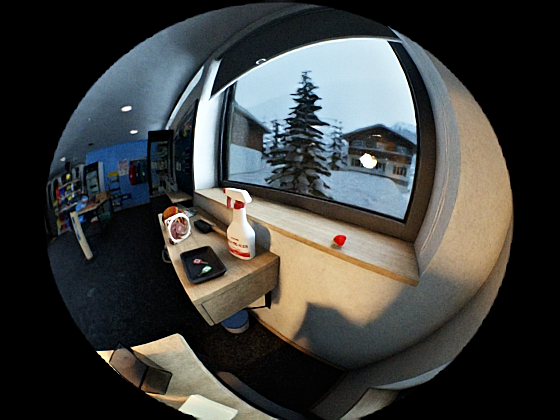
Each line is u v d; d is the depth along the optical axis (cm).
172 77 64.6
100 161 170.2
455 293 10.6
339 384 27.3
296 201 63.5
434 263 16.9
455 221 12.8
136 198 330.4
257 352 61.0
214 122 87.1
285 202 67.9
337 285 36.2
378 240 37.0
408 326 19.9
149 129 212.8
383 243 35.2
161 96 97.0
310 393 25.7
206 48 35.8
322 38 14.3
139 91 56.7
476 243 7.8
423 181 27.6
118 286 72.5
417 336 16.3
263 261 46.3
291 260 46.4
